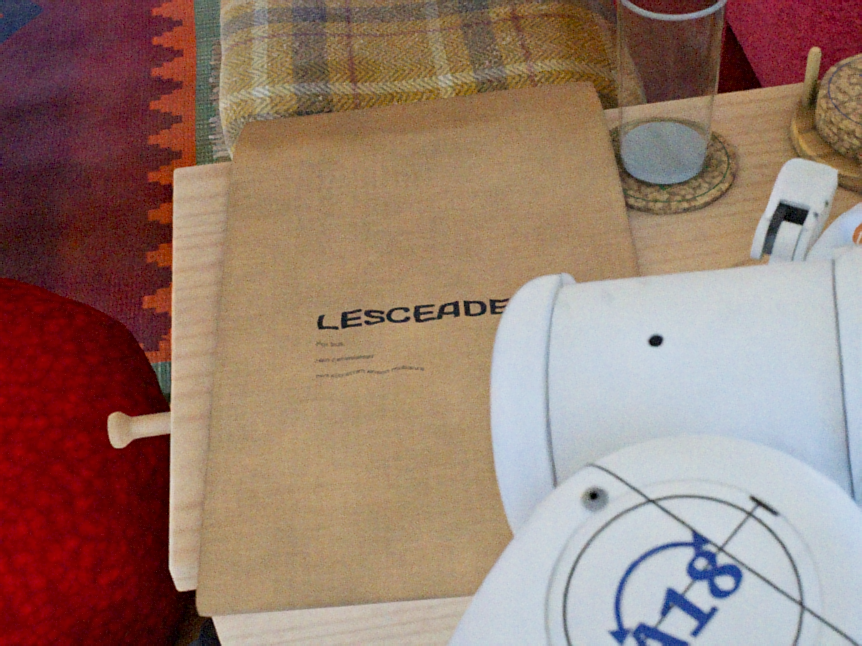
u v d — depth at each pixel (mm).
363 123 964
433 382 771
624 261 830
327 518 712
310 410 763
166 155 2073
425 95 1251
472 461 731
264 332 808
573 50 1285
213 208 900
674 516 277
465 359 781
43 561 1206
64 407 1286
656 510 279
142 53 2270
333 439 748
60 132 2133
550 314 332
